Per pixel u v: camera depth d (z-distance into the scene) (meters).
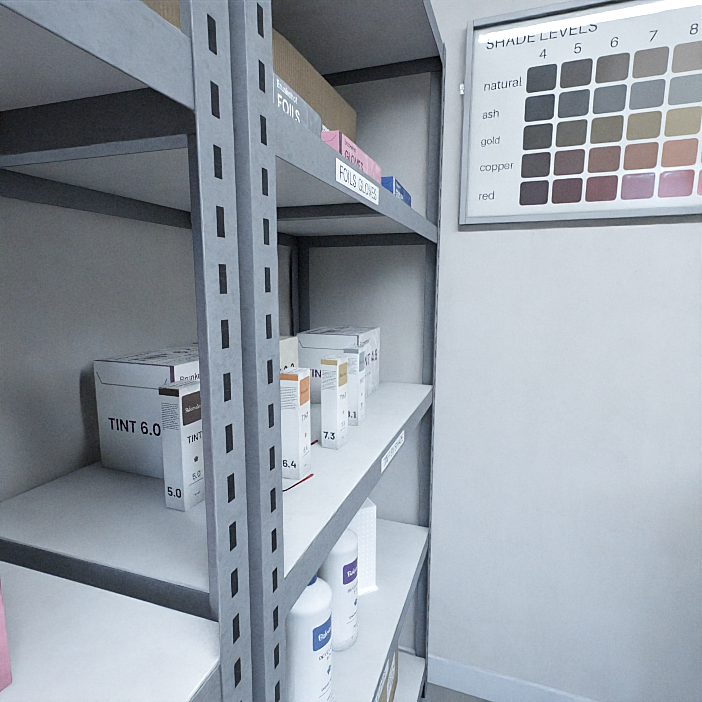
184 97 0.269
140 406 0.638
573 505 1.199
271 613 0.401
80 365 0.692
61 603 0.395
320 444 0.781
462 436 1.272
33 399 0.627
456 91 1.153
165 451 0.547
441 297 1.237
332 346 1.019
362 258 1.296
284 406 0.627
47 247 0.635
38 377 0.632
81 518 0.536
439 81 1.133
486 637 1.332
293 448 0.632
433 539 1.344
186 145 0.352
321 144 0.456
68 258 0.665
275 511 0.398
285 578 0.430
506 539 1.272
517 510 1.250
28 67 0.296
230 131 0.308
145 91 0.326
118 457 0.667
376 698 0.791
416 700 1.234
